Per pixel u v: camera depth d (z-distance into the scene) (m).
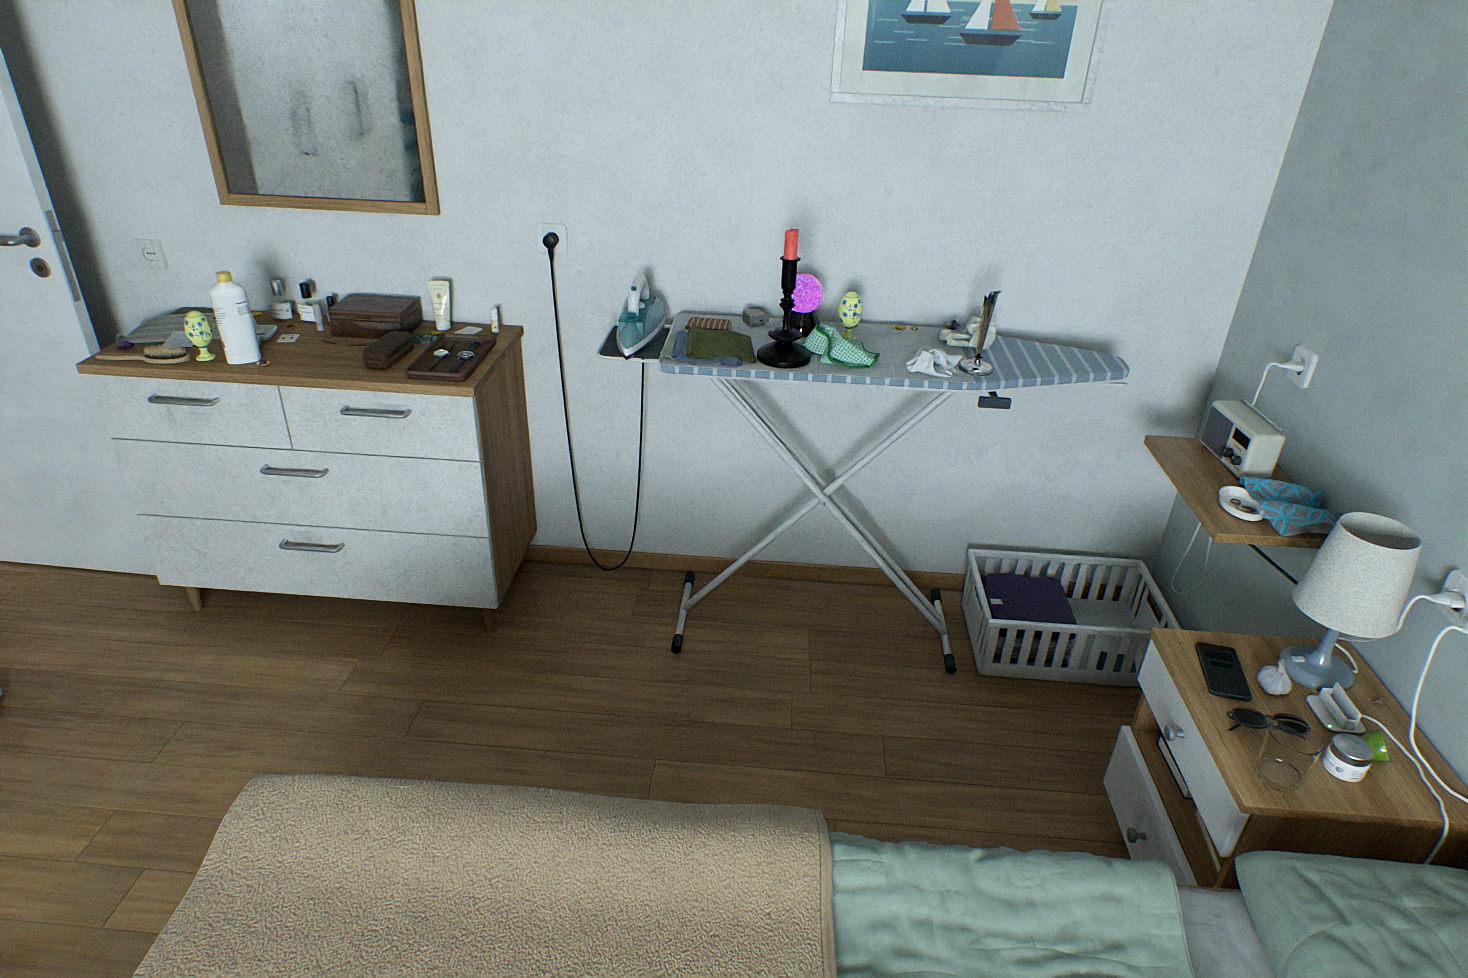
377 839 1.256
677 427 2.712
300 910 1.186
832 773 2.231
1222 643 1.821
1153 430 2.601
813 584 2.912
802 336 2.339
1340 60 2.015
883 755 2.286
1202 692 1.693
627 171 2.358
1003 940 1.199
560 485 2.842
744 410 2.354
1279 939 1.241
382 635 2.629
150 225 2.527
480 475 2.338
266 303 2.616
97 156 2.444
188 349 2.356
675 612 2.765
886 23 2.138
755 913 1.197
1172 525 2.705
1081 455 2.656
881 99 2.207
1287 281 2.170
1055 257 2.383
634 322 2.236
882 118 2.248
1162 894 1.234
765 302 2.502
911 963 1.176
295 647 2.572
